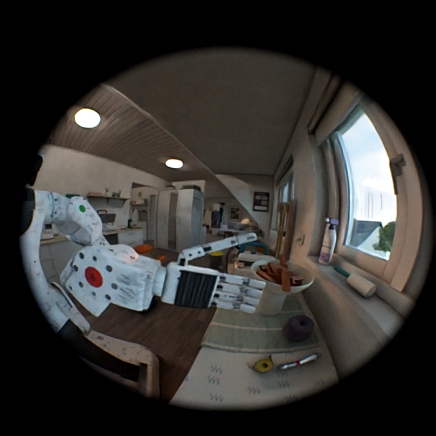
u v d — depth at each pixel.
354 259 0.295
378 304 0.083
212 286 0.168
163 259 1.892
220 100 0.431
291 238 0.901
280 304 0.317
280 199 1.768
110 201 1.637
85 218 0.193
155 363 0.228
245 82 0.243
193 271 0.164
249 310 0.170
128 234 1.721
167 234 3.123
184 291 0.150
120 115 0.434
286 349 0.158
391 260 0.114
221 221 6.648
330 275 0.307
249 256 0.645
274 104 0.411
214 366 0.119
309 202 0.607
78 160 0.671
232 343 0.202
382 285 0.111
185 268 0.161
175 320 0.902
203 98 0.402
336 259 0.391
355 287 0.180
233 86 0.288
